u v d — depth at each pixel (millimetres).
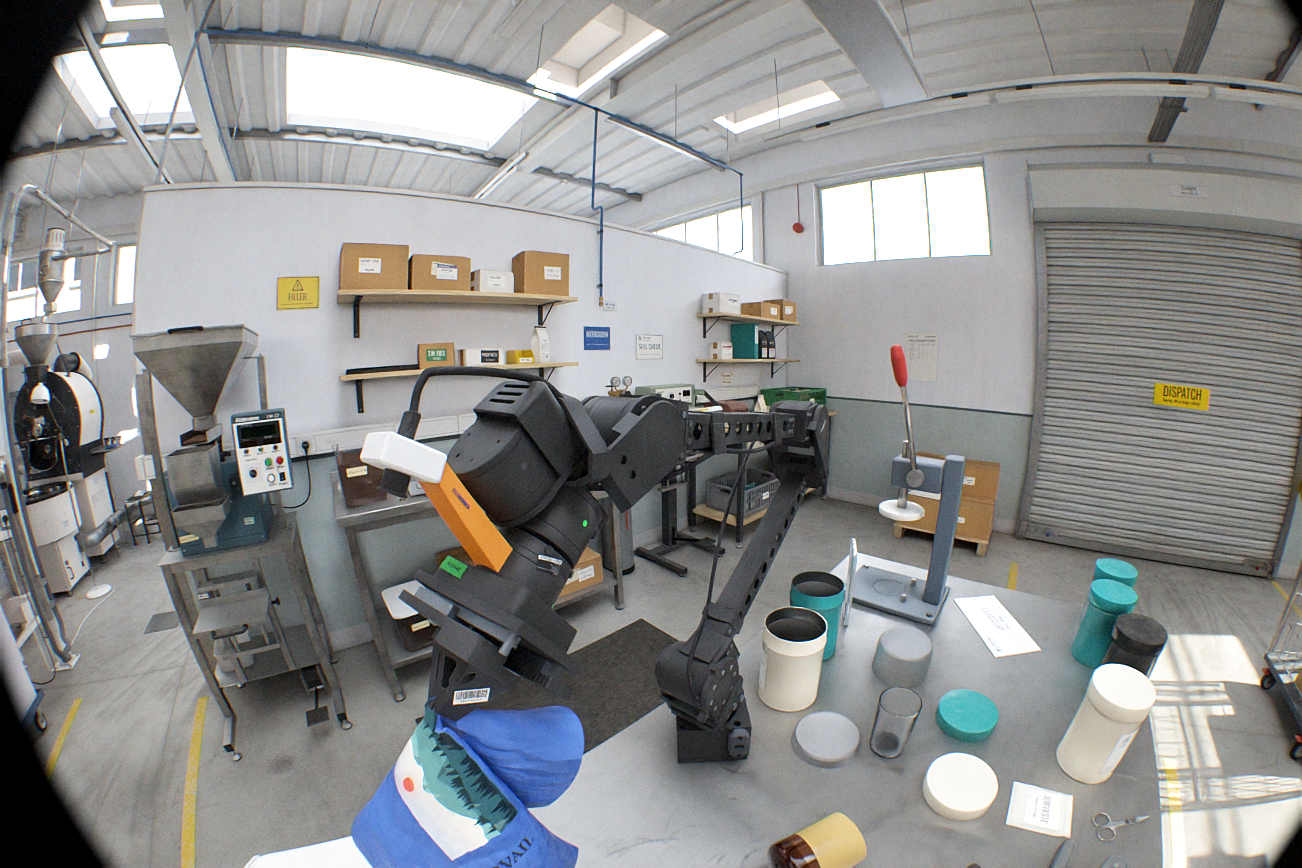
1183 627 1339
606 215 6327
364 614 1761
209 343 886
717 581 2695
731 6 1949
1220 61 835
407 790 171
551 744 226
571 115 3255
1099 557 2374
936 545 783
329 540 1635
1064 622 649
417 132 3315
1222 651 1020
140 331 875
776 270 4178
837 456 4204
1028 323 2803
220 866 384
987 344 3074
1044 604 729
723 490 3897
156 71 1031
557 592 254
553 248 2416
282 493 1457
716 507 3462
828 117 2392
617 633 2111
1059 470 2687
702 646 468
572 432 263
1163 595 1683
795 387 4388
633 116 3547
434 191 4696
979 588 847
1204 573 1712
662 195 5447
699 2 2014
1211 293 1624
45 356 927
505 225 2168
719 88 3080
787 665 553
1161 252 1875
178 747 676
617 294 2812
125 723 577
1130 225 2014
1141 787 247
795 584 740
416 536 1982
